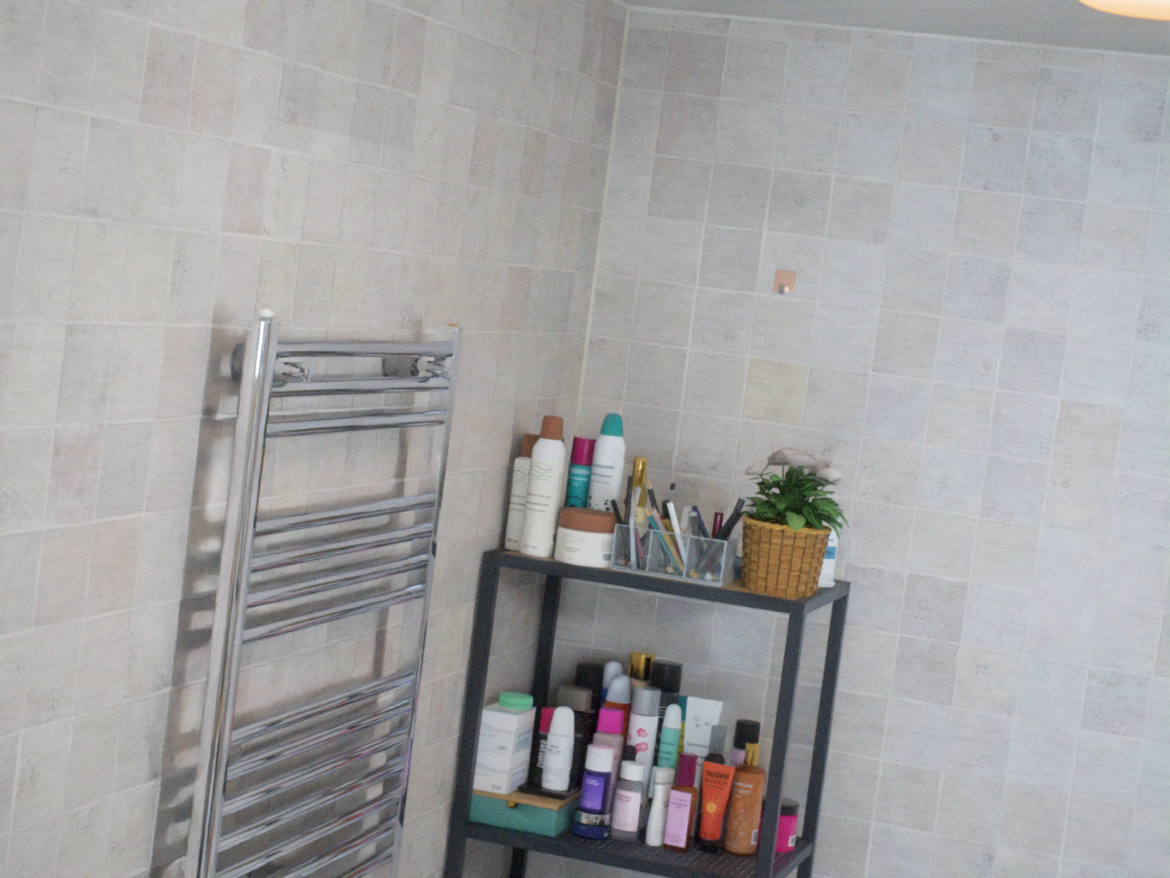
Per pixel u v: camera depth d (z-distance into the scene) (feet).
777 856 12.740
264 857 9.751
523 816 12.587
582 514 12.368
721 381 13.538
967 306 13.141
